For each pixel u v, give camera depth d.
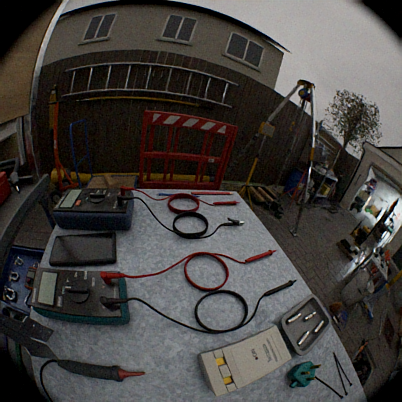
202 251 0.314
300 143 2.570
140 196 0.416
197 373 0.114
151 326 0.163
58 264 0.165
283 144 2.460
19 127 0.447
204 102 1.658
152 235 0.314
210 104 1.691
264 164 2.617
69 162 1.417
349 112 6.081
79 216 0.234
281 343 0.136
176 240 0.321
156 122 1.260
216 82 1.510
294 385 0.076
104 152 1.587
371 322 0.597
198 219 0.398
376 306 0.773
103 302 0.122
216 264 0.294
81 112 1.136
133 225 0.321
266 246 0.370
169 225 0.353
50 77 0.568
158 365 0.113
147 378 0.090
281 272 0.305
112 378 0.062
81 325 0.115
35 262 0.282
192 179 2.146
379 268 0.775
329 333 0.164
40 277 0.106
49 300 0.091
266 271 0.302
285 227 1.915
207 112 1.752
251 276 0.284
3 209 0.109
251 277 0.282
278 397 0.067
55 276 0.124
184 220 0.381
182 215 0.385
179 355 0.135
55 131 0.815
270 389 0.086
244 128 2.056
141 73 1.163
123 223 0.281
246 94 1.713
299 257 1.464
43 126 0.915
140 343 0.135
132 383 0.074
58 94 0.804
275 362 0.110
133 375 0.081
